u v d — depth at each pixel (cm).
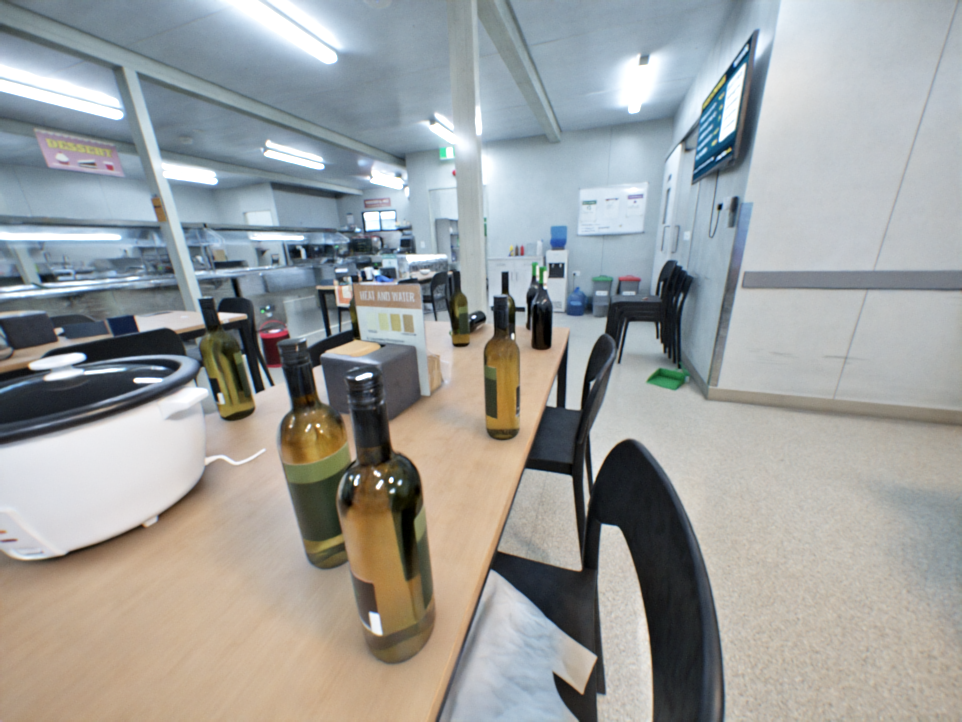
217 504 54.0
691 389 255.6
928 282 181.2
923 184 172.6
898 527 131.3
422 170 587.6
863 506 141.9
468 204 207.3
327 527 39.9
